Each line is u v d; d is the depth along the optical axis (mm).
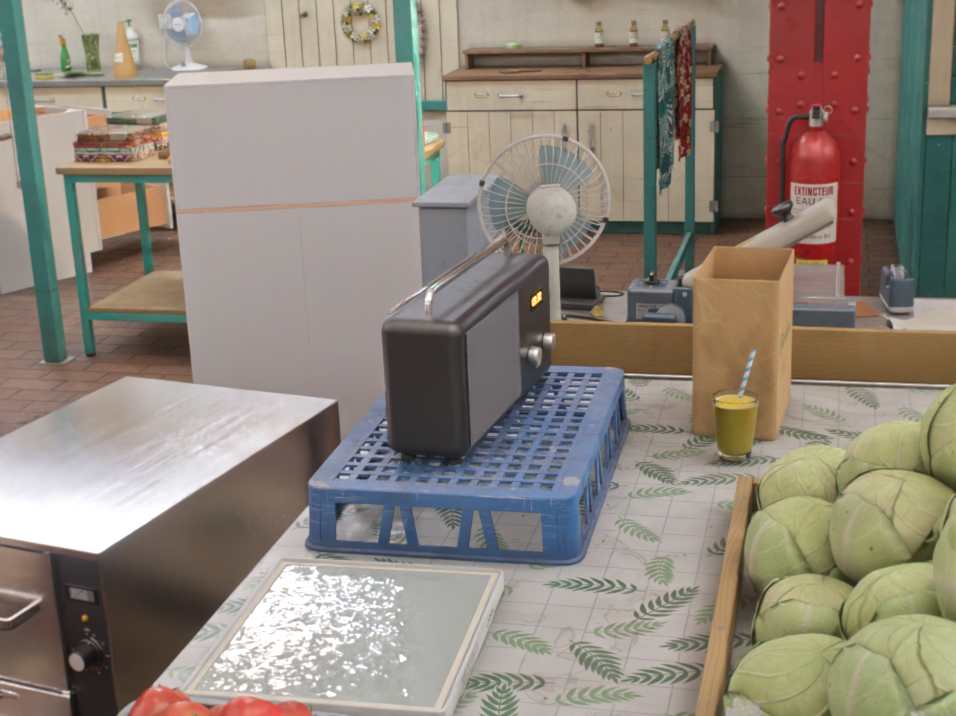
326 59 8441
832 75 4495
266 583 1906
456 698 1633
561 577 1943
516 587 1921
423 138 5832
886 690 1290
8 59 5651
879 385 2717
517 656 1745
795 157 4461
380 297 4410
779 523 1789
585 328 2822
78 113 7351
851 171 4574
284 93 4213
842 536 1669
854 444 1848
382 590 1870
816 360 2732
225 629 1779
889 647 1314
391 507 2017
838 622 1593
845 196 4601
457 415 2052
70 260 7458
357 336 4441
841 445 2360
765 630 1637
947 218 5759
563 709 1627
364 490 2019
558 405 2323
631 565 1970
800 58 4509
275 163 4271
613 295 3375
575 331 2828
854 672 1322
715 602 1857
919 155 5721
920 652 1298
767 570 1779
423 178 5442
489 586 1869
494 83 7808
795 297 3032
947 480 1701
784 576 1698
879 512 1635
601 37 7940
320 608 1829
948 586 1395
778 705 1429
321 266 4370
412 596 1851
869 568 1644
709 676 1586
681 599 1869
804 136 4456
